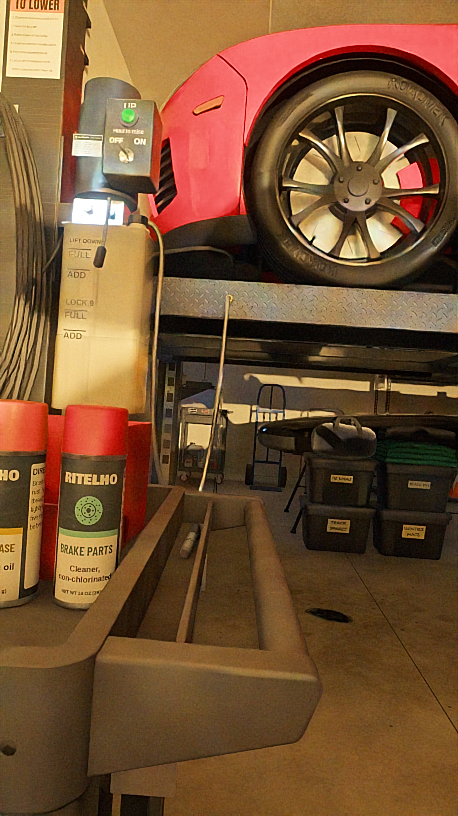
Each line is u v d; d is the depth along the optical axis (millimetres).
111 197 1264
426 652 2215
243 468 6739
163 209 1961
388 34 1592
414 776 1449
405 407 6642
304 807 1309
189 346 3075
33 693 283
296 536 4048
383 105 1648
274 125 1627
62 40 1309
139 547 518
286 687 302
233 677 302
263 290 1611
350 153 1757
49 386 1354
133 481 756
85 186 1256
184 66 2789
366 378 6657
